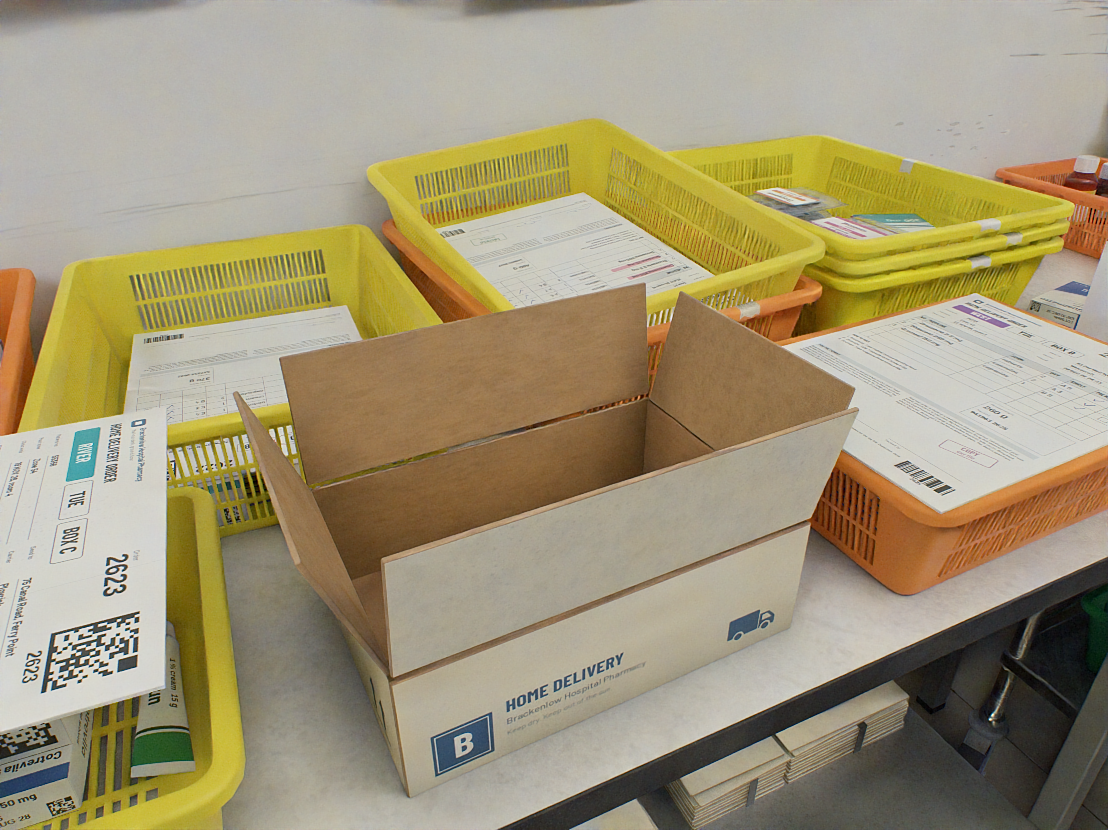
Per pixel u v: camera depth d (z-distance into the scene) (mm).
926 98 1161
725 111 1024
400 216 822
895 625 501
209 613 389
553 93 915
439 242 698
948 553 505
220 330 810
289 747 427
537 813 394
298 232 847
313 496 479
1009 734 1309
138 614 304
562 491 587
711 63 984
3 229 745
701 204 881
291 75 790
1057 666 1085
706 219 883
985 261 765
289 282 857
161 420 429
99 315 786
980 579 537
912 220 918
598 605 402
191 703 448
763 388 484
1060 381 584
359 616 371
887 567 519
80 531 348
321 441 480
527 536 337
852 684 474
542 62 893
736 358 503
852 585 532
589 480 595
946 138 1215
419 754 389
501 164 904
